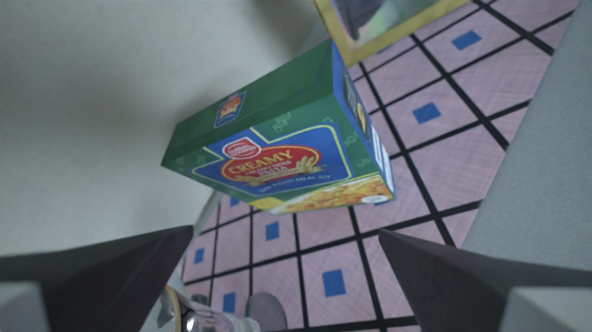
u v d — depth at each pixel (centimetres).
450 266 5.9
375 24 24.3
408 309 14.5
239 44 31.7
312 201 19.2
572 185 13.1
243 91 12.5
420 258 7.2
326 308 17.3
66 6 19.4
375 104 23.3
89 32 20.8
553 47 16.5
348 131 10.3
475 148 16.4
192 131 13.9
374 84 24.6
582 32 16.2
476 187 15.4
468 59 19.8
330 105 8.9
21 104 18.9
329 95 8.4
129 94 24.0
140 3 22.9
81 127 21.9
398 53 24.6
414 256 7.6
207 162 13.8
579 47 15.9
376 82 24.6
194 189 31.9
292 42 38.5
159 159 27.7
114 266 5.5
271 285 20.8
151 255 7.0
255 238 24.4
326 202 19.2
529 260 12.8
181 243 9.0
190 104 28.8
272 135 10.9
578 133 14.0
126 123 24.4
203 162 13.8
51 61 19.5
